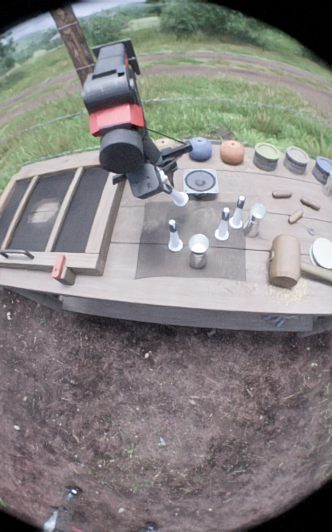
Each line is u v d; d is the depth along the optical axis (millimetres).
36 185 802
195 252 461
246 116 1994
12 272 654
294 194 557
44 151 2075
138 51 4275
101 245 555
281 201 557
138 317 1111
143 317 1106
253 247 525
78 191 678
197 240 484
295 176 581
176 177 659
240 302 483
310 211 526
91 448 1057
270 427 910
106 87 215
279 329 938
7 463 1035
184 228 584
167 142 641
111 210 598
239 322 999
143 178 322
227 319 1017
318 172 532
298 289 460
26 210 706
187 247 562
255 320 984
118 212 649
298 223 521
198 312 1060
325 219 505
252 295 483
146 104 2268
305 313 436
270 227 535
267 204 562
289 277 410
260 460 826
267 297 472
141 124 267
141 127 280
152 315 1101
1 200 743
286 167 593
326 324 760
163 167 367
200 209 596
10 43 5236
